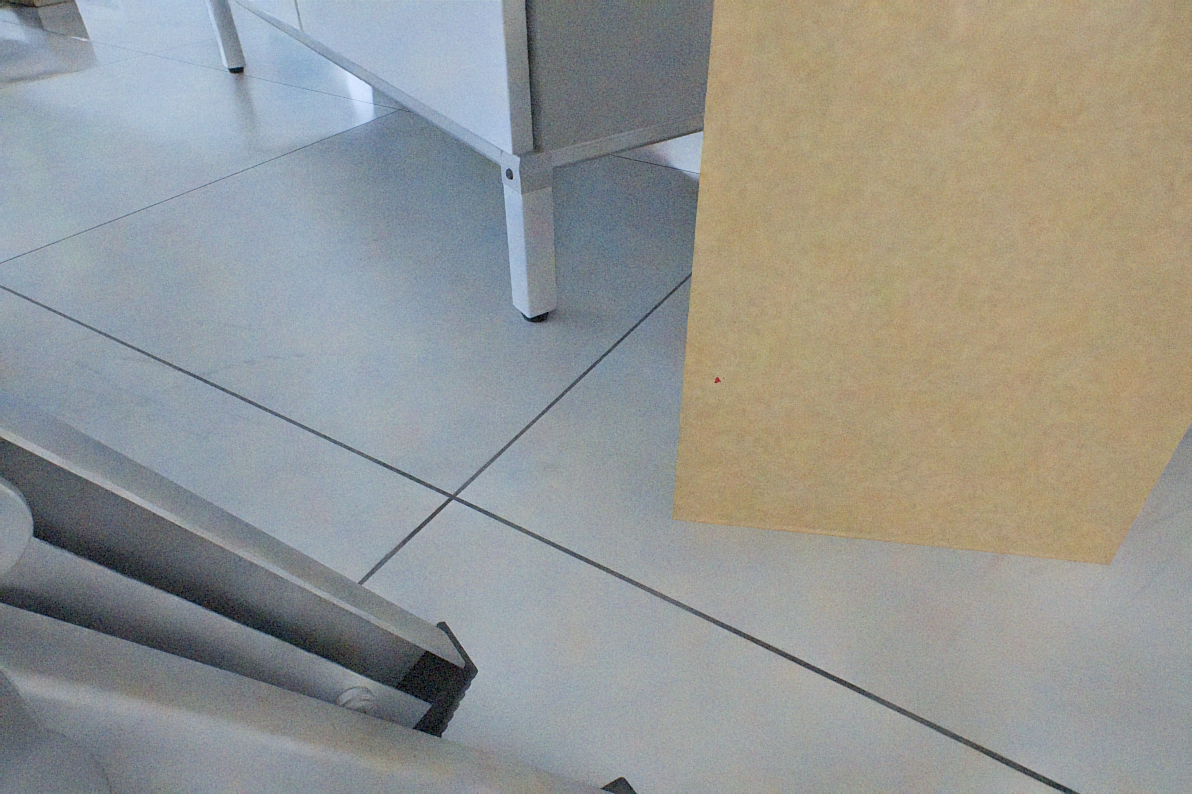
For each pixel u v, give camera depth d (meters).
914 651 0.432
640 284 0.760
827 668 0.424
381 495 0.533
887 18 0.326
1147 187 0.348
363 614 0.226
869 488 0.468
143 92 1.264
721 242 0.395
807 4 0.327
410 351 0.671
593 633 0.443
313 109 1.195
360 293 0.751
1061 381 0.409
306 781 0.197
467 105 0.647
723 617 0.451
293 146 1.069
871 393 0.429
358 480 0.545
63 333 0.699
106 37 1.546
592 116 0.631
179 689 0.170
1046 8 0.315
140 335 0.695
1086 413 0.418
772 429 0.454
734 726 0.398
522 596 0.464
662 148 1.053
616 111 0.642
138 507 0.188
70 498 0.177
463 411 0.605
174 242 0.840
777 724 0.399
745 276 0.403
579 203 0.913
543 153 0.622
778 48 0.339
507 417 0.598
